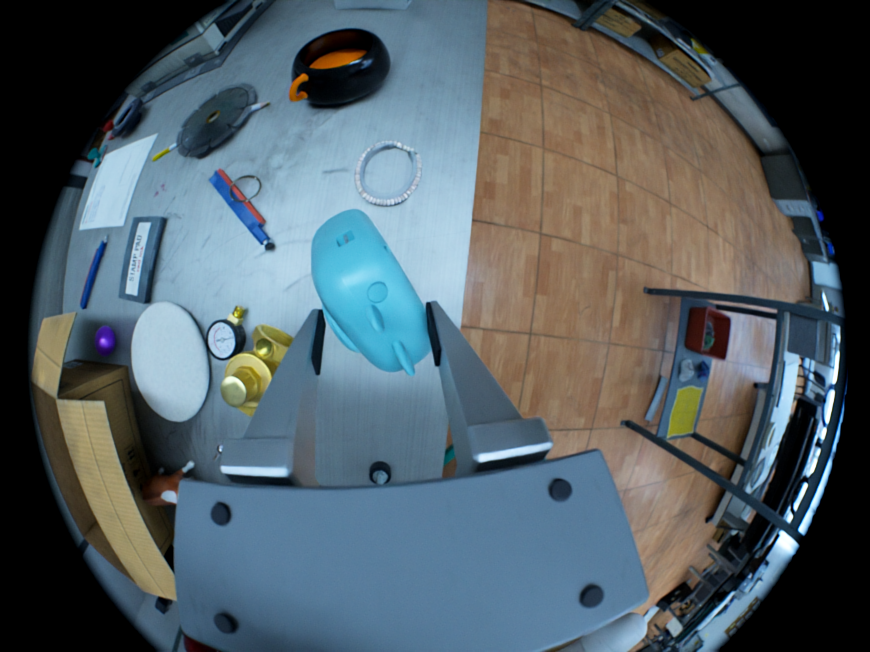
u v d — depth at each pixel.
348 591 0.054
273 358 0.264
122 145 0.200
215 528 0.057
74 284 0.229
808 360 1.204
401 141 0.291
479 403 0.105
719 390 1.506
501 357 1.243
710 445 1.064
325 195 0.292
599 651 0.315
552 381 1.292
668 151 1.177
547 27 0.954
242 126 0.256
